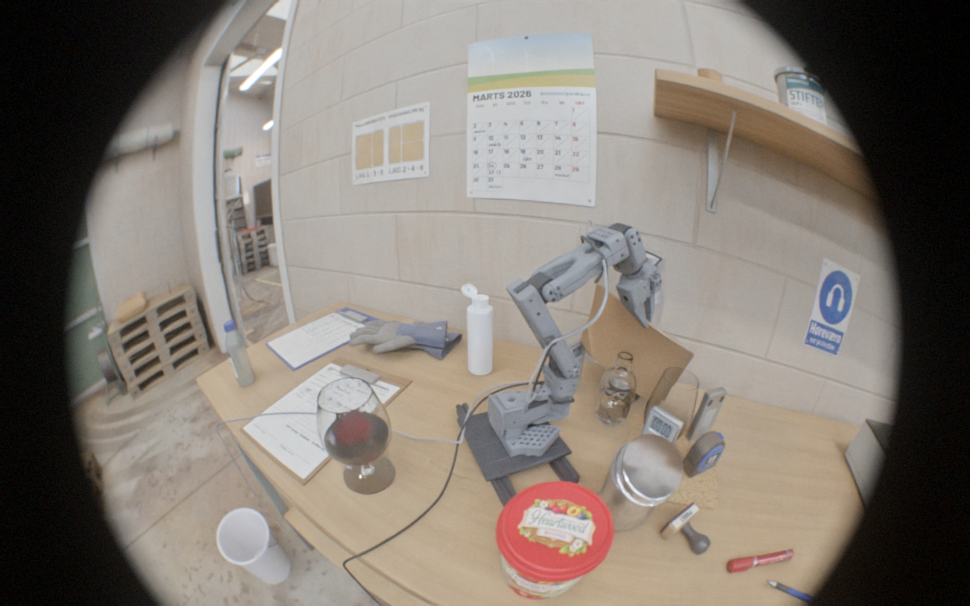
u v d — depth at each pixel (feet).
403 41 1.935
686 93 0.929
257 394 1.910
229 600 2.054
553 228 2.187
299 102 2.736
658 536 1.053
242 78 9.714
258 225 22.574
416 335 2.430
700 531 1.011
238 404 1.780
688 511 1.040
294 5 1.993
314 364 2.314
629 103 1.538
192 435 4.747
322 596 2.704
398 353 2.495
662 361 1.605
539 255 2.320
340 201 3.018
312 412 1.787
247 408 1.759
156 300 6.378
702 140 1.405
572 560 0.723
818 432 1.297
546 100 1.777
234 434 1.523
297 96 2.711
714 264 1.712
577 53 1.495
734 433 1.542
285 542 3.327
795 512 0.857
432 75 2.020
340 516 1.181
